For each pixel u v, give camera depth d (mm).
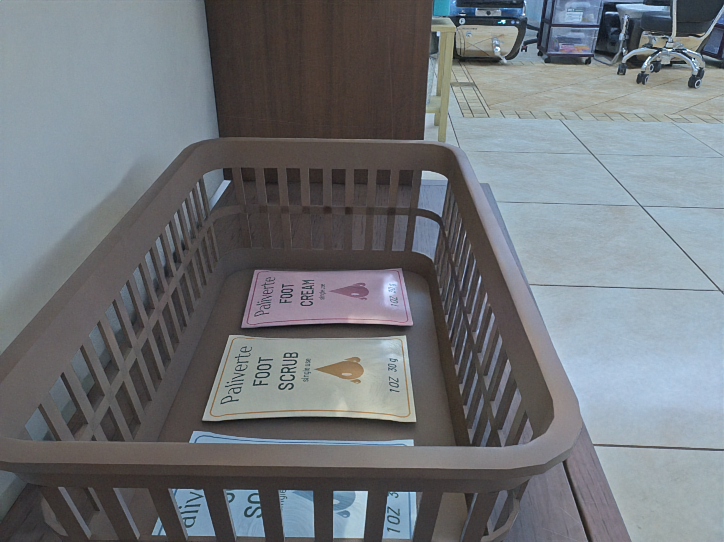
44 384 208
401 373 335
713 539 843
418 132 585
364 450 162
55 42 298
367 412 306
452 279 357
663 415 1063
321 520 183
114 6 361
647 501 899
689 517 874
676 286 1467
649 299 1411
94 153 342
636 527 858
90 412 238
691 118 2901
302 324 377
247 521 245
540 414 191
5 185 262
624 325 1313
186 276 359
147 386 293
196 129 524
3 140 260
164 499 177
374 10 531
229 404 309
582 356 1212
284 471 159
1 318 263
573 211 1870
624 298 1414
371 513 181
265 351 347
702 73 3697
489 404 250
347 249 445
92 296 246
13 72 266
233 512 249
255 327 374
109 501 178
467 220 331
